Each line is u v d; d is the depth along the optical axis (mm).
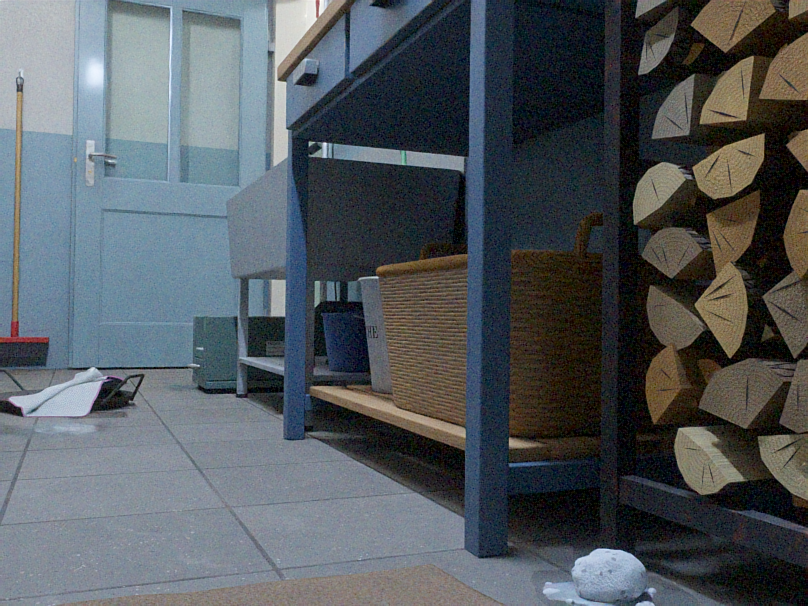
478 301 936
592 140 1585
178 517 1090
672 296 857
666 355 848
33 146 3828
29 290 3816
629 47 926
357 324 2001
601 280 1068
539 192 1764
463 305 1124
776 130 813
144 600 741
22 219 3807
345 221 1929
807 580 861
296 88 1682
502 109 941
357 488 1288
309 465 1478
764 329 760
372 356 1659
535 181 1780
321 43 1513
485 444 929
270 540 985
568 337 1056
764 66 749
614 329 921
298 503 1180
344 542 981
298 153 1781
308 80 1594
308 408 1783
